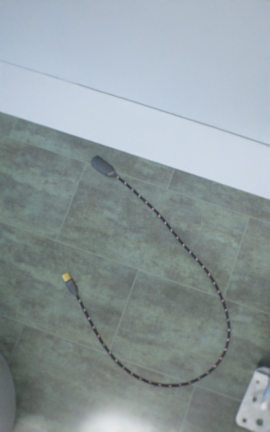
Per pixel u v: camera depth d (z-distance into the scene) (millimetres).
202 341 745
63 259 773
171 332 748
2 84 837
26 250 776
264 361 738
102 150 809
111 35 681
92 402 727
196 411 723
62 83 837
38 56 795
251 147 810
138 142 813
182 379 733
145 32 651
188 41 639
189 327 749
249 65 642
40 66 822
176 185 796
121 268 769
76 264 771
